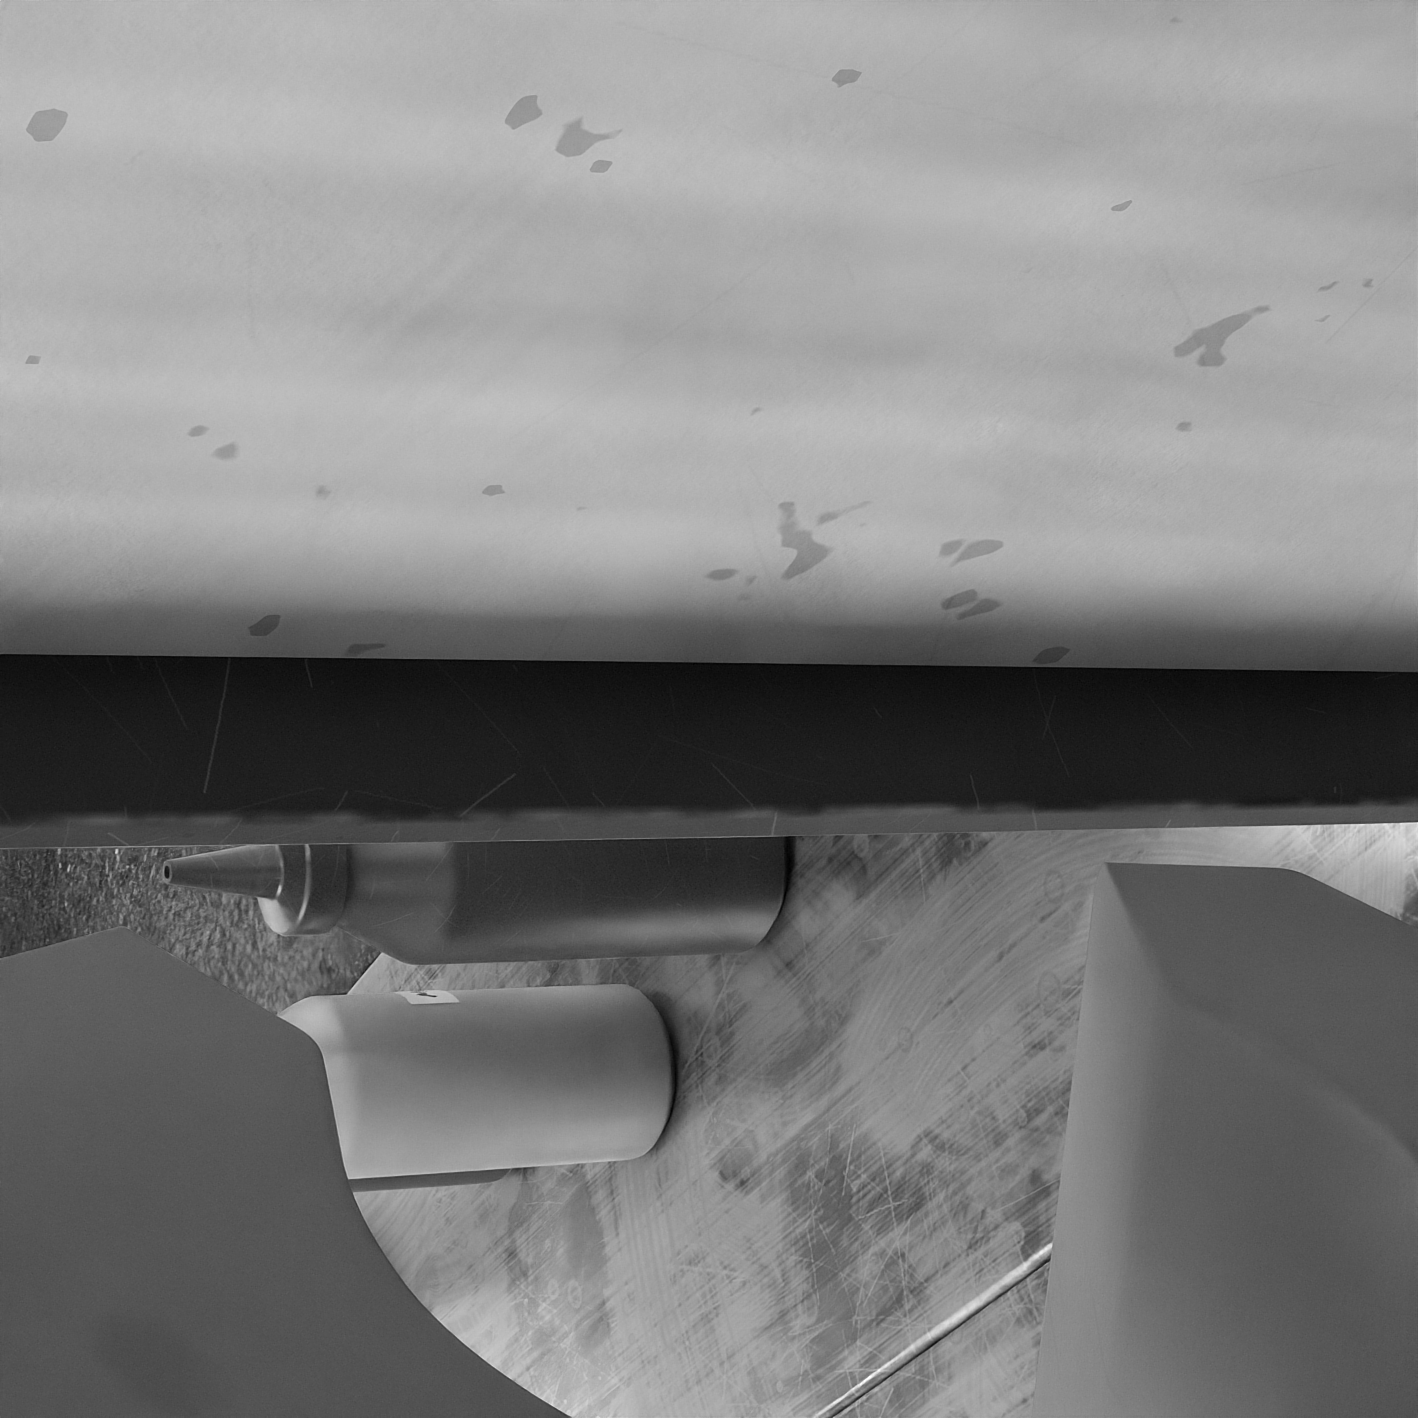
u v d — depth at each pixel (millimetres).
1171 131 473
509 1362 1250
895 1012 1036
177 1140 158
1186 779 619
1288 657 643
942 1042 1015
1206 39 456
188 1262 145
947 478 546
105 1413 134
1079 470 555
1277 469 573
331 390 476
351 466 495
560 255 461
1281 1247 170
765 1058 1099
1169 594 605
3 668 514
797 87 442
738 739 574
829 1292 1066
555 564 537
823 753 581
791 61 436
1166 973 180
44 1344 139
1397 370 553
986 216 481
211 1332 139
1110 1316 190
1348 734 646
